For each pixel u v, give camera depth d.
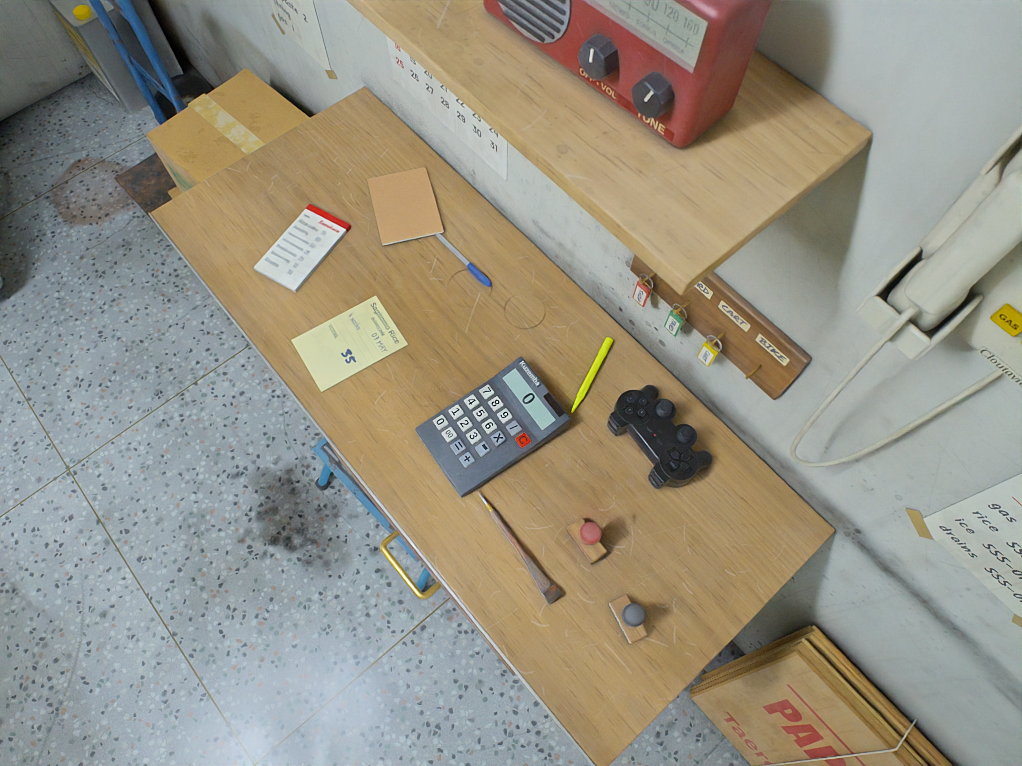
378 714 1.578
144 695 1.588
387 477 1.004
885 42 0.507
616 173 0.538
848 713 1.156
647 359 1.087
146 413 1.880
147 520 1.758
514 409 1.025
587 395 1.060
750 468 1.014
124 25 2.112
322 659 1.626
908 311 0.526
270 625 1.656
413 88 1.173
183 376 1.926
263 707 1.581
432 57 0.589
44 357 1.948
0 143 2.278
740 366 0.900
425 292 1.134
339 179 1.230
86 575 1.699
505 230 1.186
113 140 2.283
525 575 0.949
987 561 0.766
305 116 1.611
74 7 2.062
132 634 1.643
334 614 1.668
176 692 1.592
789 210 0.686
